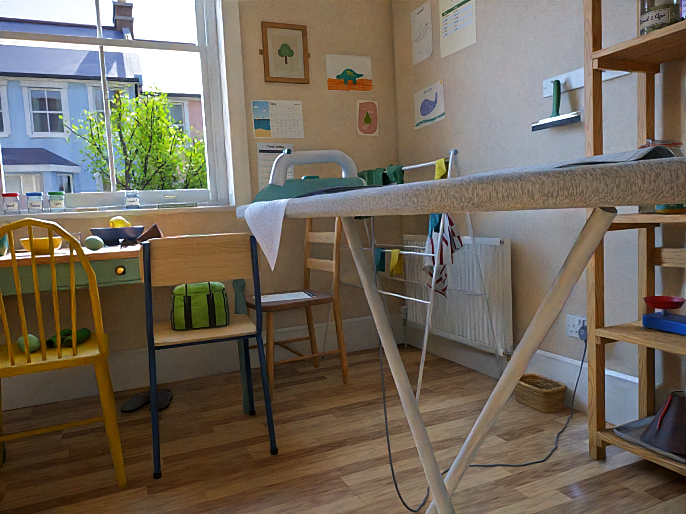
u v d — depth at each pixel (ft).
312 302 8.437
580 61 6.775
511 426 6.793
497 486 5.371
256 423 7.328
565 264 1.984
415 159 10.457
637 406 6.362
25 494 5.709
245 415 7.644
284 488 5.551
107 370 6.745
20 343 5.783
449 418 7.152
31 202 8.445
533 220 7.740
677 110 5.707
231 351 9.785
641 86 5.810
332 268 8.723
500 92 8.140
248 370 7.528
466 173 9.052
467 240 8.695
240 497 5.419
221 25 9.475
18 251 7.709
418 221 10.546
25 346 5.362
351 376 9.189
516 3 7.688
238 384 9.075
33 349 5.810
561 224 7.275
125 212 8.895
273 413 7.665
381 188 1.819
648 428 5.436
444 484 2.609
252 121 9.757
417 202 1.602
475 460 5.941
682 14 4.608
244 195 9.704
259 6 9.690
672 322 5.260
